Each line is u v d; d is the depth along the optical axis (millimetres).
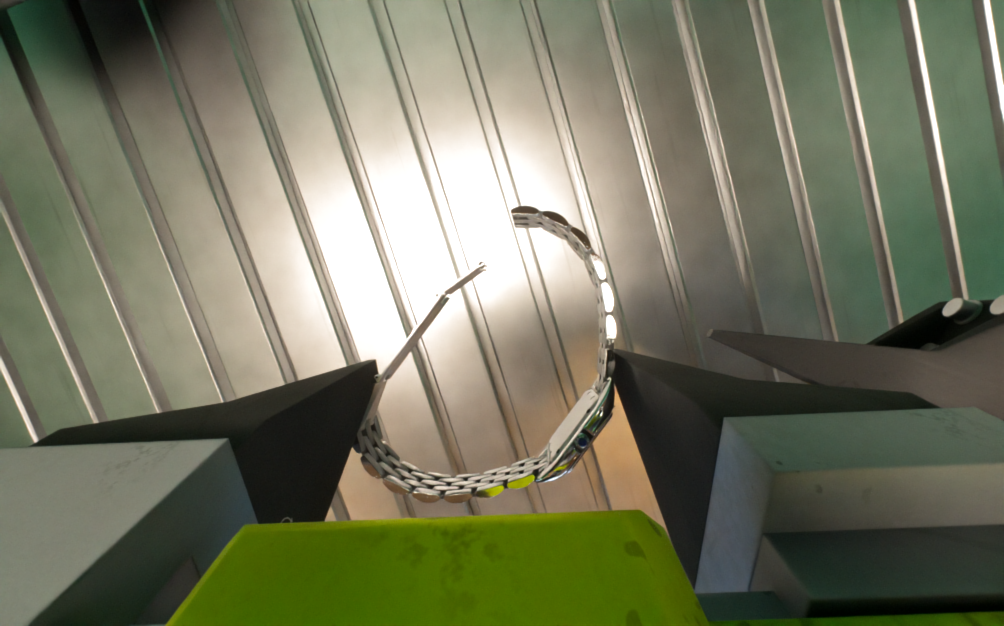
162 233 261
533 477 104
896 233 259
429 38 245
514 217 116
